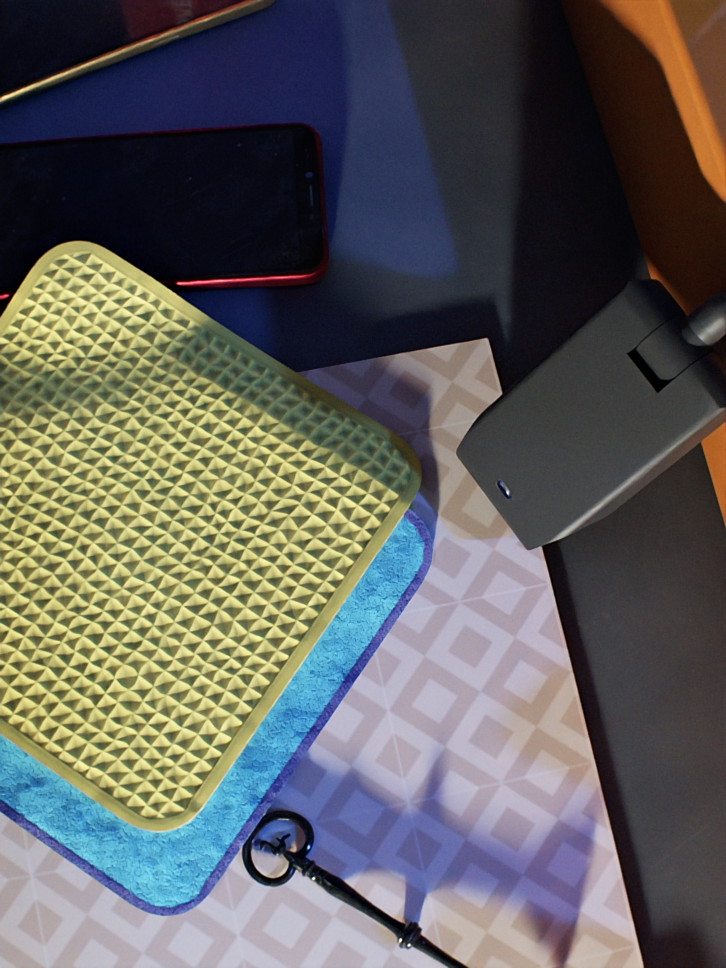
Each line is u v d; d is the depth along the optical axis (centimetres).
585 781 50.0
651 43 49.8
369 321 55.4
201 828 48.5
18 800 48.5
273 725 49.7
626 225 57.2
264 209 55.6
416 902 48.5
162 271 54.7
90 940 47.7
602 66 56.3
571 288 56.2
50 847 48.1
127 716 49.4
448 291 56.0
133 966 47.5
